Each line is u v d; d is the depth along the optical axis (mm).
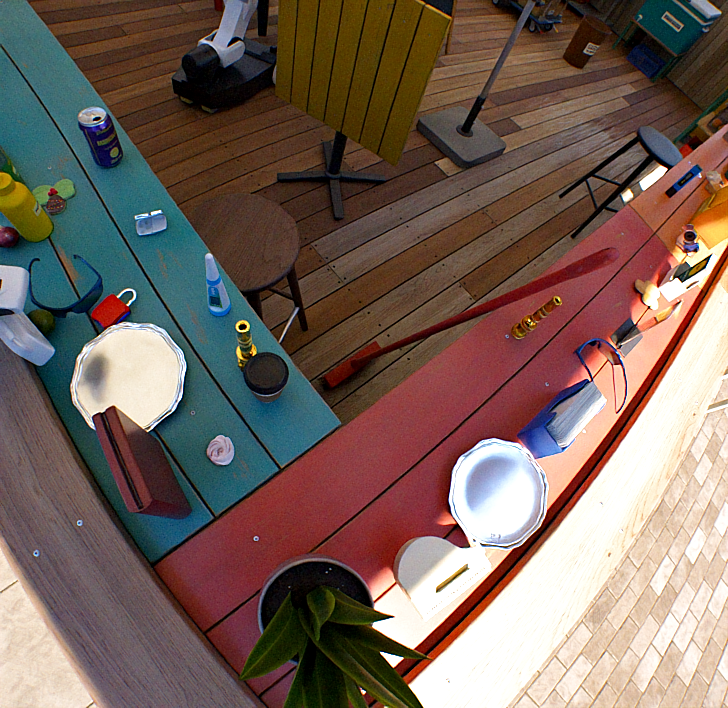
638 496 730
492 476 710
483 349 817
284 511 624
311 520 629
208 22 2440
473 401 771
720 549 1898
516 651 574
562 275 655
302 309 1557
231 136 2068
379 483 676
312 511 634
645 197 1207
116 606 470
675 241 1163
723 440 2190
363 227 2036
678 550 1829
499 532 676
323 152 2168
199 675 465
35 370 631
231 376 679
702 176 1424
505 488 707
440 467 710
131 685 440
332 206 2040
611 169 2885
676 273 1070
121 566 491
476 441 743
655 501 736
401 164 2272
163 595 494
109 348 625
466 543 672
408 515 668
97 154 714
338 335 1795
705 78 3932
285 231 1053
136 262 706
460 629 582
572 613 616
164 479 508
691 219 1228
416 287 1981
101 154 717
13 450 502
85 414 576
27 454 506
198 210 1014
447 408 753
